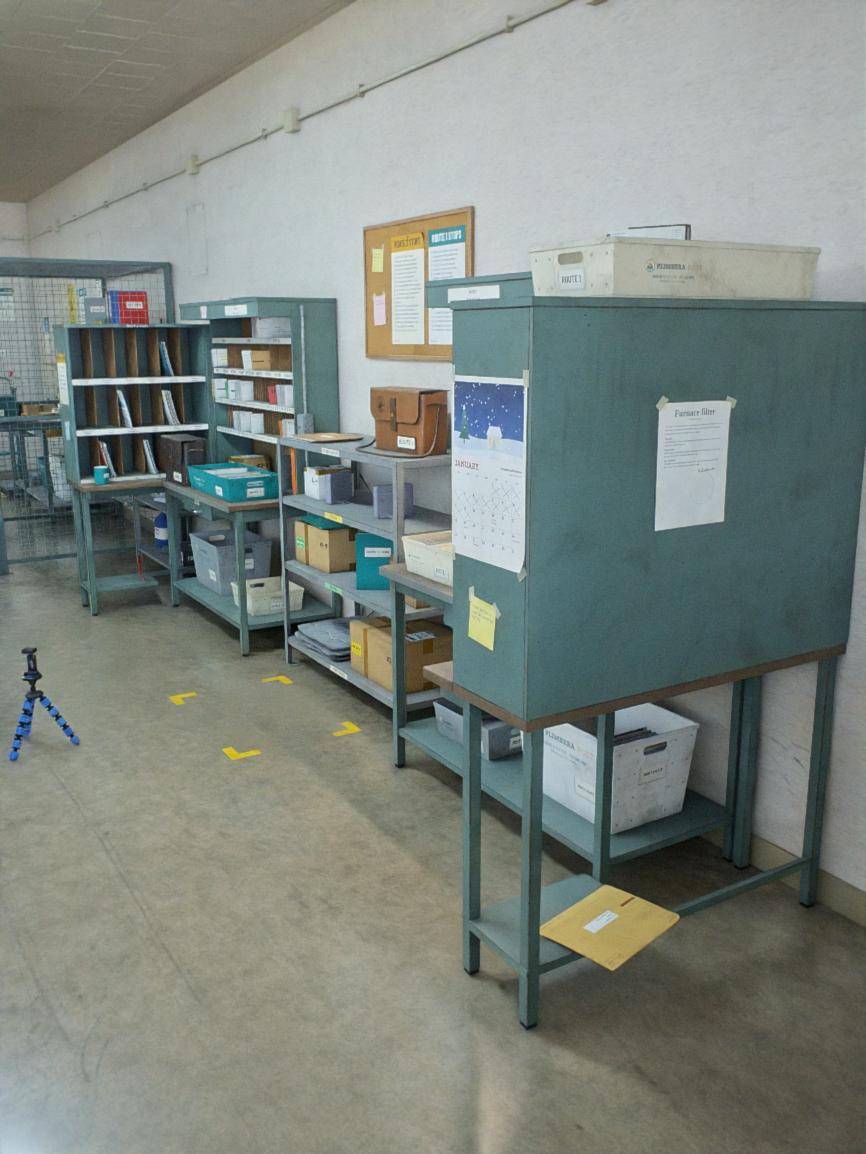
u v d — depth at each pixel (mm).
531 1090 2184
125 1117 2115
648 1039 2339
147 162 7350
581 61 3321
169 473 5786
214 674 4887
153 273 7104
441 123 4060
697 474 2289
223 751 3979
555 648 2172
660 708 3160
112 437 5999
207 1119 2108
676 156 3021
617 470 2166
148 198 7434
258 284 5867
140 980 2565
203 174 6410
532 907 2298
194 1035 2362
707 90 2891
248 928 2788
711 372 2254
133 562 7328
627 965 2614
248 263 5957
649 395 2172
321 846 3233
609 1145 2034
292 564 4862
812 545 2549
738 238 2861
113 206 8250
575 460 2101
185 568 6423
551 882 3013
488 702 2291
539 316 1985
